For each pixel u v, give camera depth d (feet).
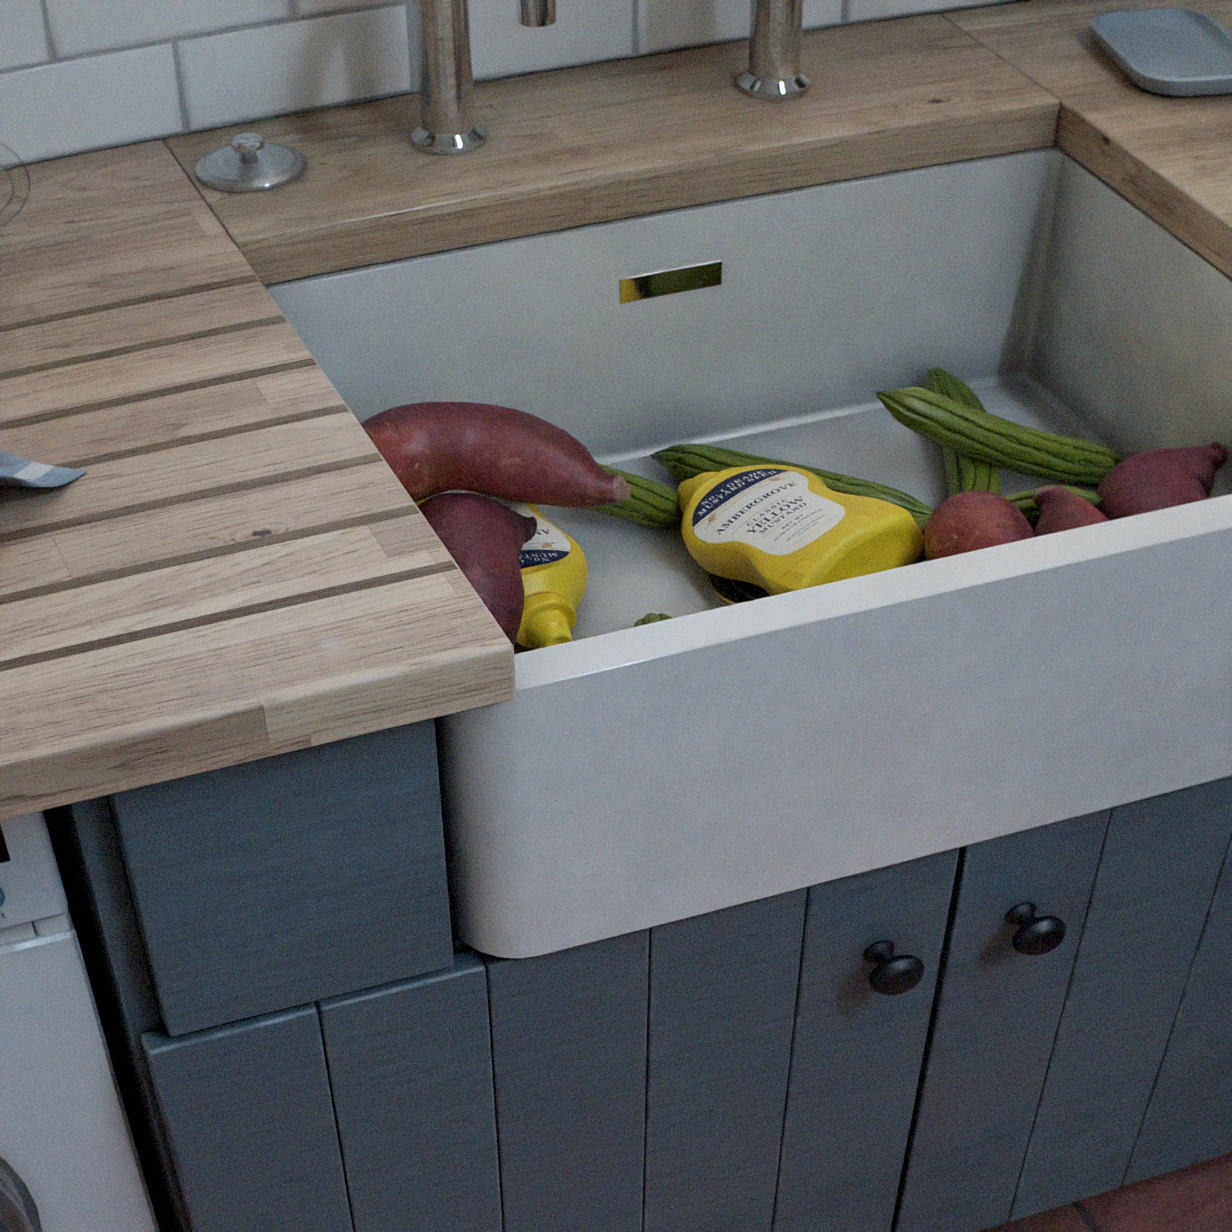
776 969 4.829
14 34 4.821
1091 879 4.956
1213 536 4.181
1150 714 4.527
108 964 4.376
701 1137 5.219
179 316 4.566
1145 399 5.254
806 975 4.880
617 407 5.402
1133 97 5.150
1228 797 4.896
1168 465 4.913
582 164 4.964
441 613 3.859
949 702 4.300
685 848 4.379
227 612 3.880
